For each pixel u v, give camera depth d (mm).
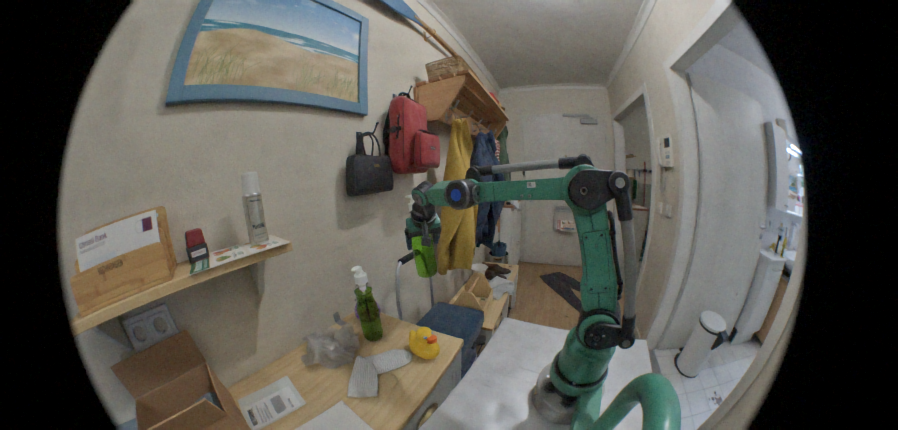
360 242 725
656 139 891
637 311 1187
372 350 508
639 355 296
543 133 2396
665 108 712
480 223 1224
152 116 126
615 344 189
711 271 562
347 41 537
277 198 457
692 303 667
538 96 2317
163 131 164
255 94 335
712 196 522
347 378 404
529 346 453
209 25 148
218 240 322
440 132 1183
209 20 139
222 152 311
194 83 191
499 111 1359
